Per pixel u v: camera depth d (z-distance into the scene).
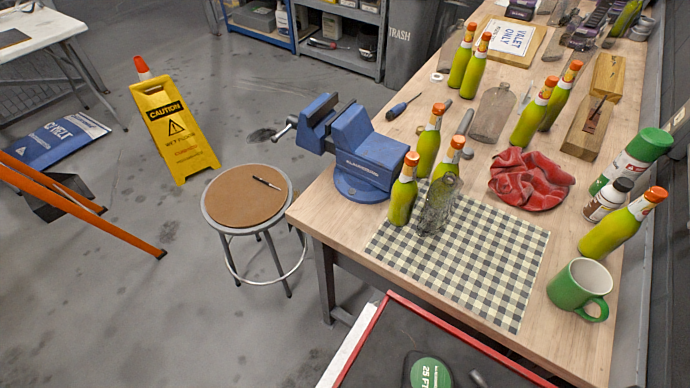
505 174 0.880
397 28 2.368
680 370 0.479
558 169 0.846
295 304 1.598
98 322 1.542
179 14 3.737
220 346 1.475
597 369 0.603
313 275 1.695
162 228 1.879
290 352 1.459
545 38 1.436
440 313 0.951
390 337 0.598
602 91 1.119
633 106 1.119
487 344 1.288
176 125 1.912
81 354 1.453
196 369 1.415
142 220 1.914
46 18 1.934
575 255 0.754
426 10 2.320
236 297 1.620
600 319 0.599
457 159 0.706
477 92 1.172
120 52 3.177
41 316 1.559
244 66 3.014
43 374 1.402
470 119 1.041
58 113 2.562
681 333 0.509
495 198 0.861
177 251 1.784
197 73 2.937
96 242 1.819
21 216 1.931
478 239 0.780
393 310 0.630
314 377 1.395
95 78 2.649
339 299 1.614
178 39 3.350
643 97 1.130
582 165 0.939
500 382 0.553
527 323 0.656
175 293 1.632
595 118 1.011
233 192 1.253
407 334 0.602
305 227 0.821
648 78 1.176
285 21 3.046
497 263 0.740
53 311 1.574
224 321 1.545
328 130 0.764
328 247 1.005
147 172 2.160
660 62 1.160
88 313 1.568
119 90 2.764
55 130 2.251
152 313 1.569
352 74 2.929
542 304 0.681
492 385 0.550
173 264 1.734
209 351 1.461
